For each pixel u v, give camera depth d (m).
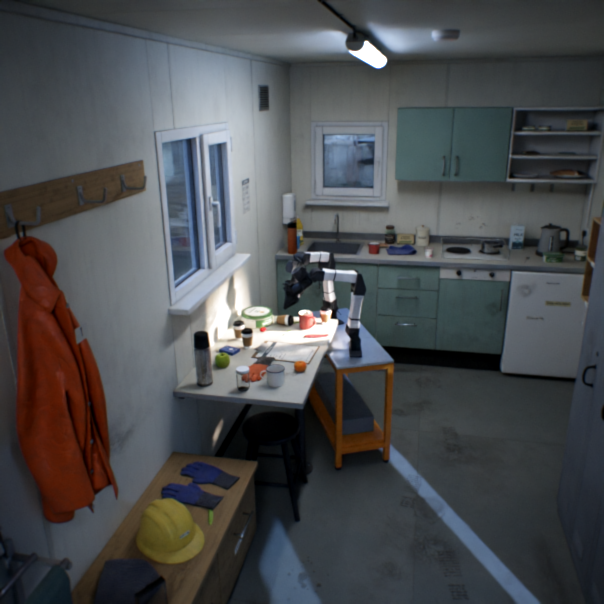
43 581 1.500
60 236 1.796
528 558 2.662
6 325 1.580
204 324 3.053
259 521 2.914
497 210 4.568
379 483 3.189
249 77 3.565
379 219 4.783
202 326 3.026
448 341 4.398
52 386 1.630
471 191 4.561
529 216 4.534
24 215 1.613
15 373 1.627
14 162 1.578
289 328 3.414
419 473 3.269
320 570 2.609
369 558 2.673
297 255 3.360
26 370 1.535
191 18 1.907
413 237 4.660
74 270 1.879
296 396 2.639
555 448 3.484
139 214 2.287
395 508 2.995
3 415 1.592
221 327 3.320
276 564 2.645
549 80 4.198
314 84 4.539
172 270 2.604
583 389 2.593
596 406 2.395
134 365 2.318
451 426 3.728
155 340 2.491
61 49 1.749
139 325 2.340
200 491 2.442
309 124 4.647
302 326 3.383
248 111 3.585
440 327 4.374
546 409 3.916
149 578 1.974
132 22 1.990
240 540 2.521
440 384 4.271
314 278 3.055
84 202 1.894
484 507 2.994
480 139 4.152
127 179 2.158
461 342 4.379
